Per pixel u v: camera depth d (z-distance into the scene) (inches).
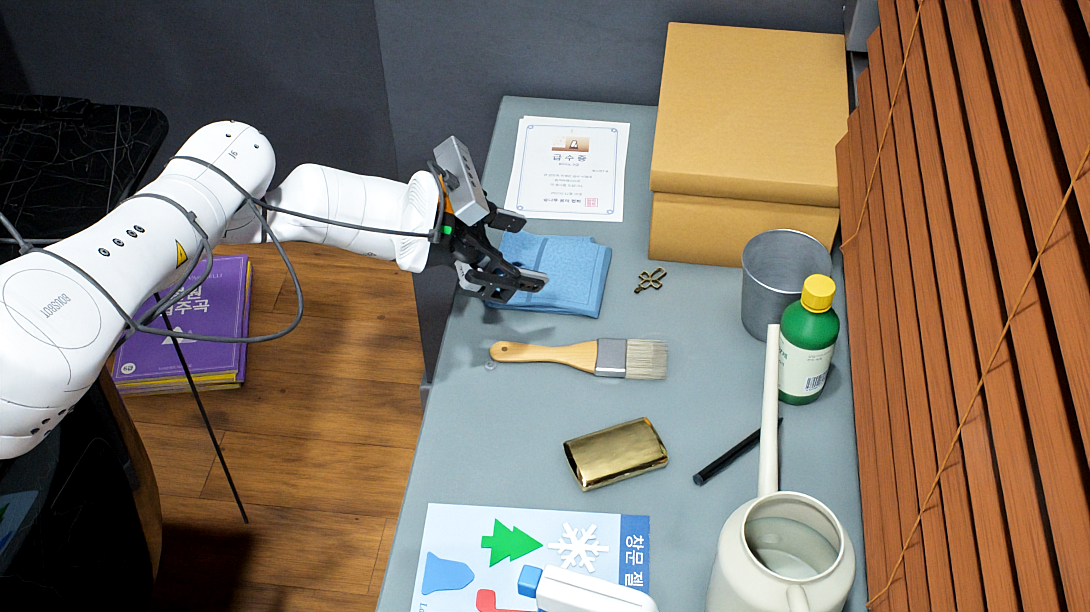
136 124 38.51
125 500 39.26
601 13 53.93
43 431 26.98
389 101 59.59
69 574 35.40
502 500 41.72
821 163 46.12
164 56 80.71
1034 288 21.52
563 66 56.51
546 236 50.96
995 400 22.55
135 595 40.24
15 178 36.66
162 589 71.69
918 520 27.42
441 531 40.80
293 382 82.93
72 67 82.56
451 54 56.82
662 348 46.63
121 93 83.84
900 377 31.63
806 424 43.97
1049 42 21.44
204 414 41.07
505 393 45.09
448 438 43.63
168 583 71.97
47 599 34.28
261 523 74.89
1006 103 23.42
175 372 81.43
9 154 37.47
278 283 89.73
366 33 77.01
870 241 37.79
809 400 44.36
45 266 26.71
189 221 32.76
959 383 25.17
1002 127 24.60
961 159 27.12
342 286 89.46
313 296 88.75
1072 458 18.92
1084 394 18.14
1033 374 20.62
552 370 45.88
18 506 32.11
